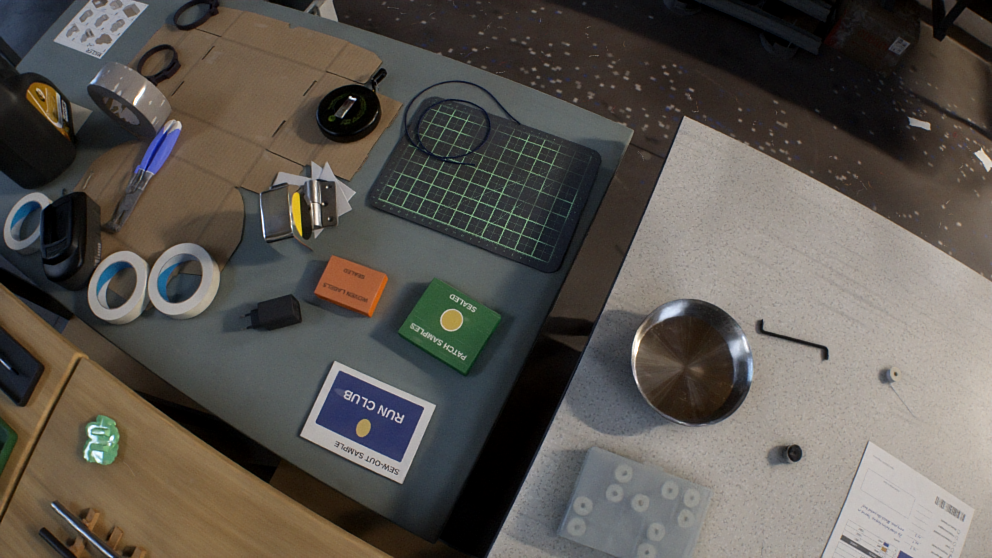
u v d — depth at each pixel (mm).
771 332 665
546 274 777
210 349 735
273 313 714
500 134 848
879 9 1739
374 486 681
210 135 850
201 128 855
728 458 618
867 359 658
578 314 1577
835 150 1789
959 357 659
